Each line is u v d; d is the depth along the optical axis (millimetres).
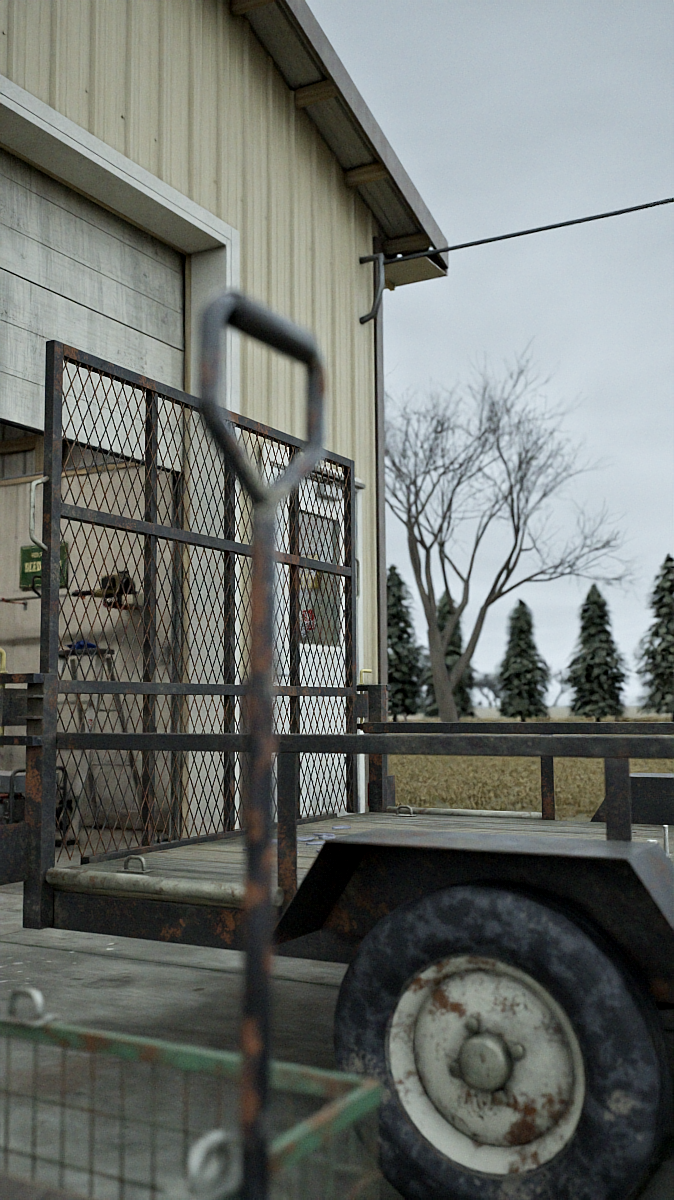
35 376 4556
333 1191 1814
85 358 2582
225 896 2055
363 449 6600
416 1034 1742
